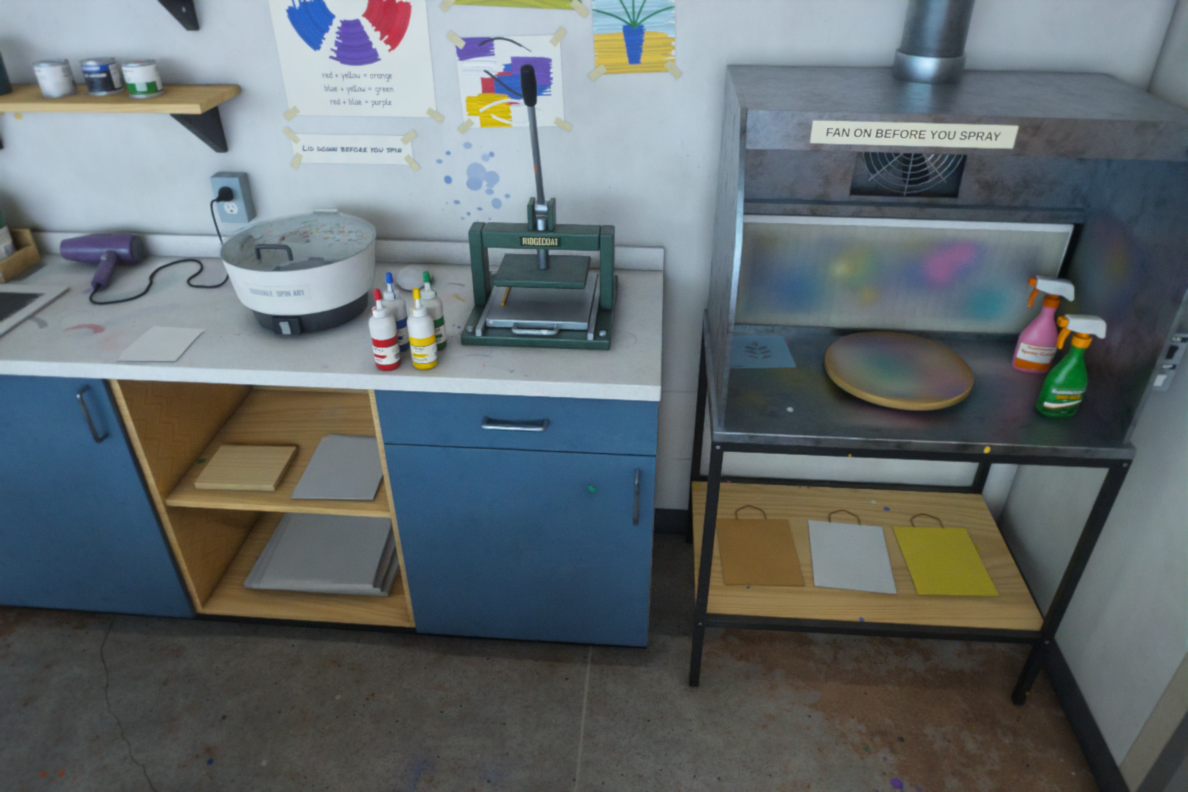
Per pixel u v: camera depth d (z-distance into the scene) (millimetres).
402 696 2065
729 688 2085
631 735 1971
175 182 2068
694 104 1870
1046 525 2162
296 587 2161
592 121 1909
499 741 1957
